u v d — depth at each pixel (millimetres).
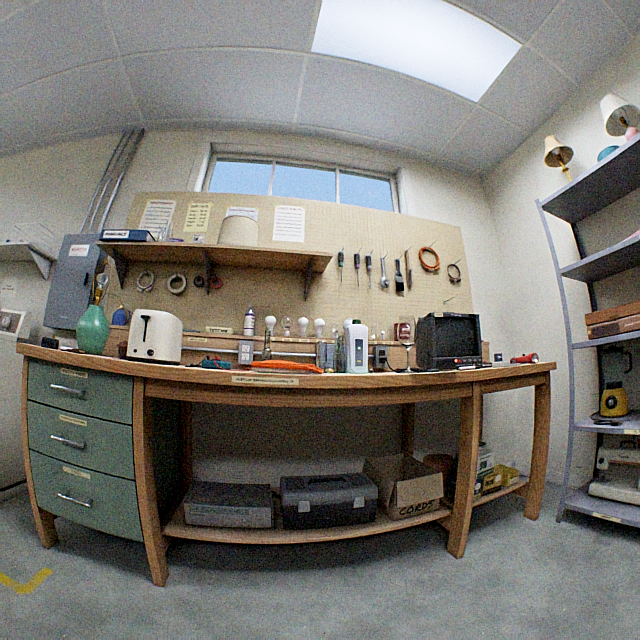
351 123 1740
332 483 991
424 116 1600
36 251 1103
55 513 500
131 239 1152
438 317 1154
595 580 287
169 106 1454
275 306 1489
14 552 289
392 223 1784
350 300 1584
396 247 1740
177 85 1294
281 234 1600
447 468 1212
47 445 575
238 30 983
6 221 1218
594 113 911
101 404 675
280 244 1584
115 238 1132
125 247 1192
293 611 530
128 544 706
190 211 1523
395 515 900
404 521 876
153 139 1641
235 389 796
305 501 872
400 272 1672
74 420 633
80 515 534
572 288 1313
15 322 956
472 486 844
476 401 936
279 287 1519
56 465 565
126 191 1503
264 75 1321
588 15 431
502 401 1674
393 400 884
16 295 1154
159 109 1460
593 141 992
